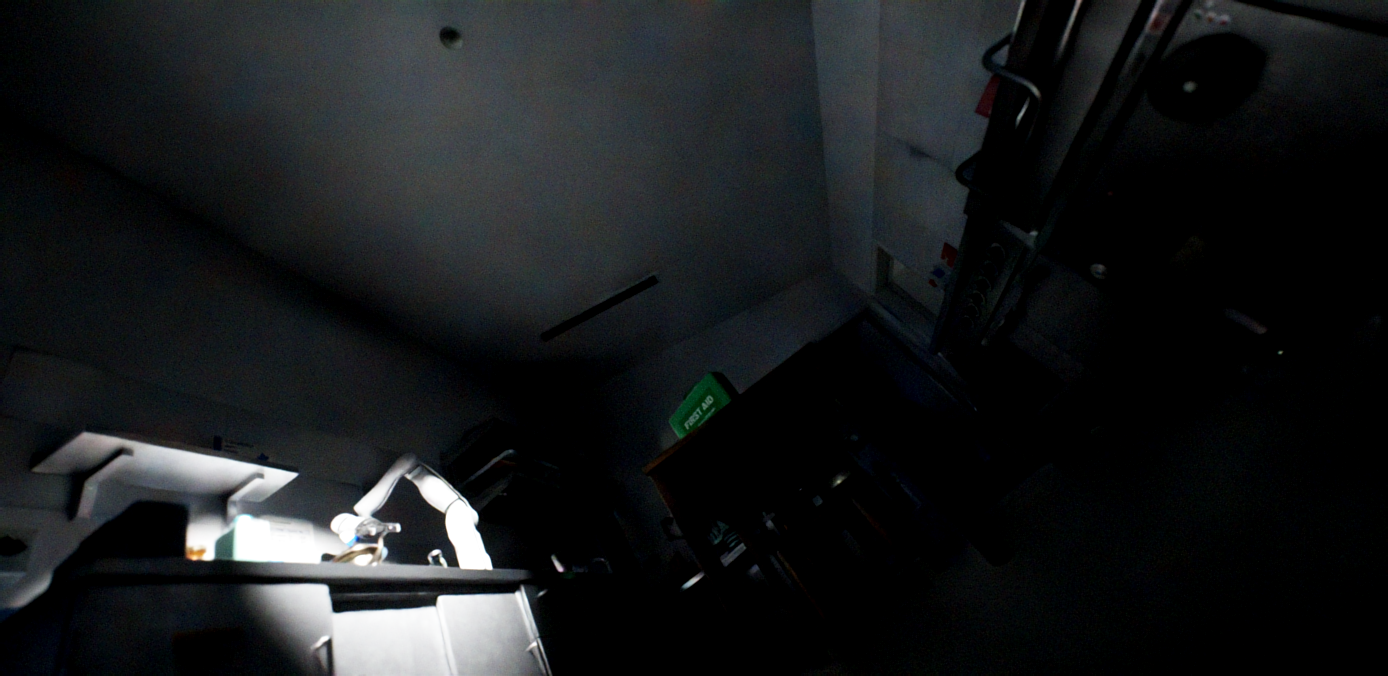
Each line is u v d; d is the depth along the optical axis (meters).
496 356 4.390
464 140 2.759
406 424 3.017
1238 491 0.510
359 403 2.758
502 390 4.746
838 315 4.890
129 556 0.839
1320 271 1.583
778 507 2.365
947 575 1.696
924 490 1.299
